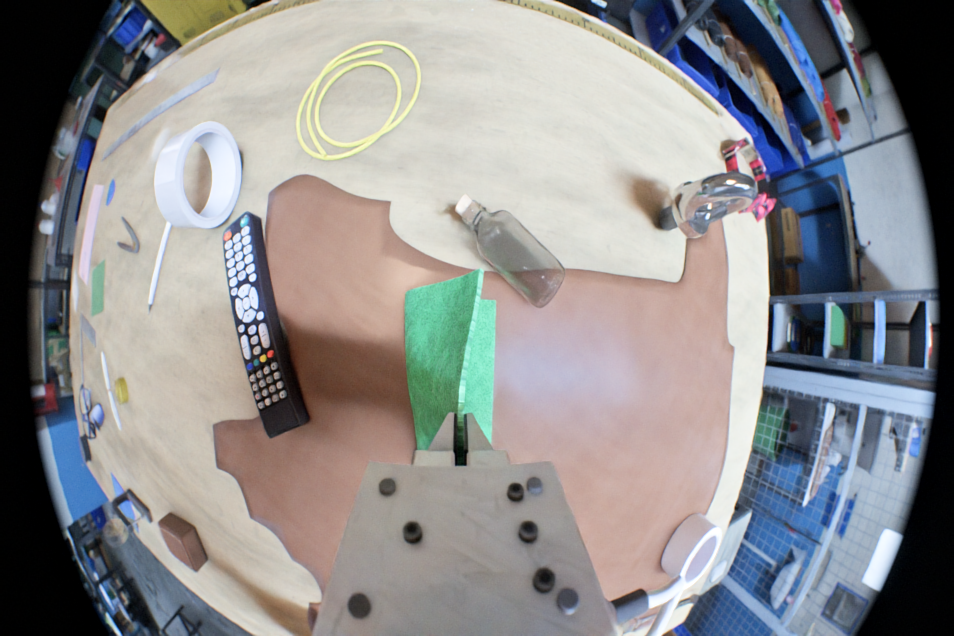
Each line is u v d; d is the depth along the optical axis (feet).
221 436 0.624
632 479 0.823
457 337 0.532
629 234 0.813
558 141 0.777
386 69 0.693
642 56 0.829
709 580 2.063
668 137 0.845
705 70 3.198
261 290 0.594
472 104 0.739
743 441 0.948
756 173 0.910
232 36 0.567
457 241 0.740
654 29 3.344
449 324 0.574
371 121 0.698
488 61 0.743
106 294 0.452
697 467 0.878
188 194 0.586
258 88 0.624
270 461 0.657
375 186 0.706
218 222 0.563
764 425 2.796
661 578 0.880
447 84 0.727
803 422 3.034
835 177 1.989
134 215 0.504
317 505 0.680
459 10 0.725
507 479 0.284
